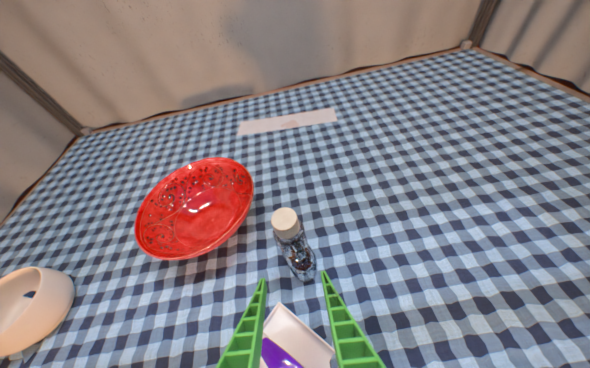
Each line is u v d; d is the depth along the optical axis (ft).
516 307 0.765
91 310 1.009
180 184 1.252
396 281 0.881
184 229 1.168
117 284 1.074
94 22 1.672
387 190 1.175
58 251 1.273
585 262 0.818
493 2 1.826
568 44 1.460
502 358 0.689
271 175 1.396
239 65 1.997
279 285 0.945
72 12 1.600
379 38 2.002
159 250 0.970
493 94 1.565
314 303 0.877
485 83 1.669
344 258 0.975
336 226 1.085
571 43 1.448
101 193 1.560
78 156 1.958
